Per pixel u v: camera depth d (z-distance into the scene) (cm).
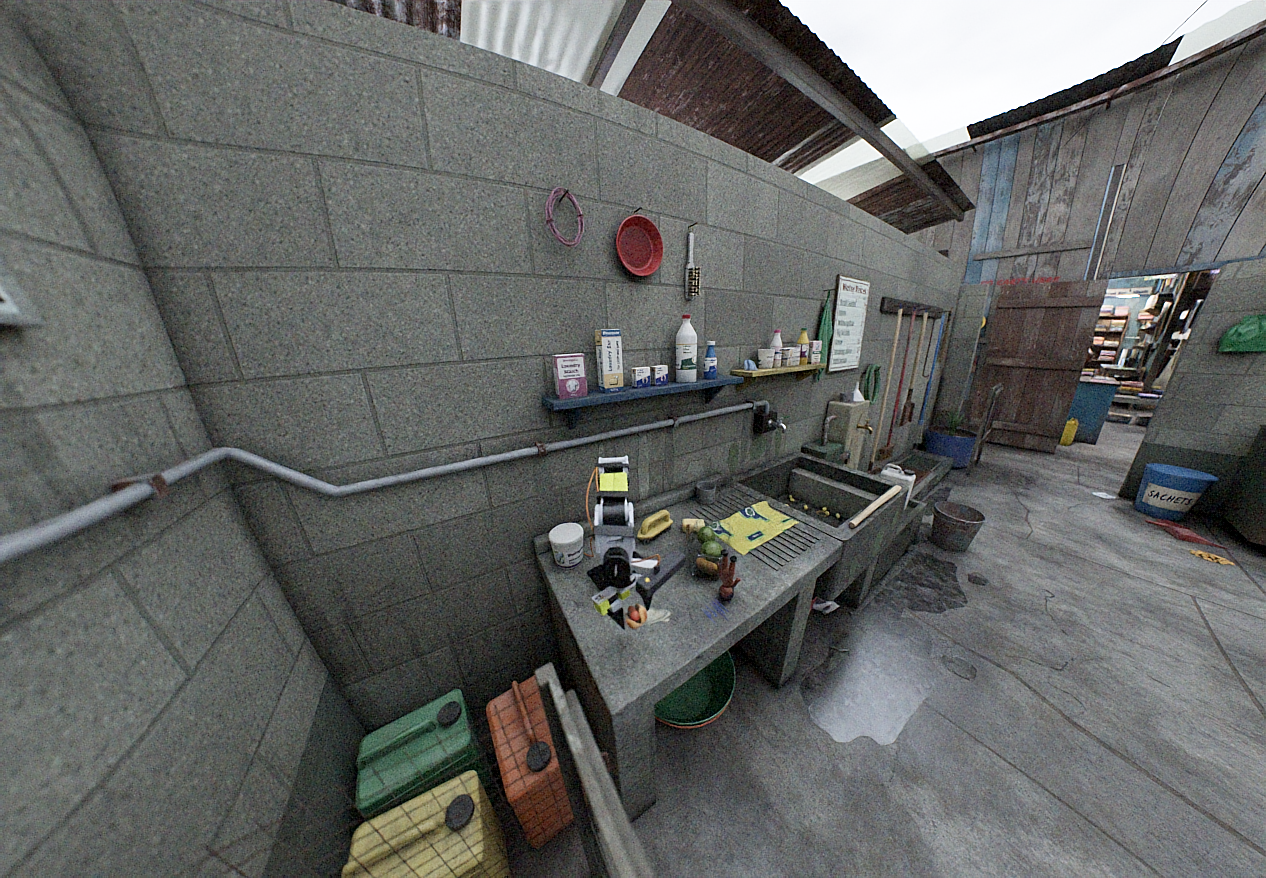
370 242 66.0
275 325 60.5
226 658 49.9
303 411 66.5
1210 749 83.8
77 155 39.8
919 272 236.7
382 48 57.7
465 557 95.1
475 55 66.4
